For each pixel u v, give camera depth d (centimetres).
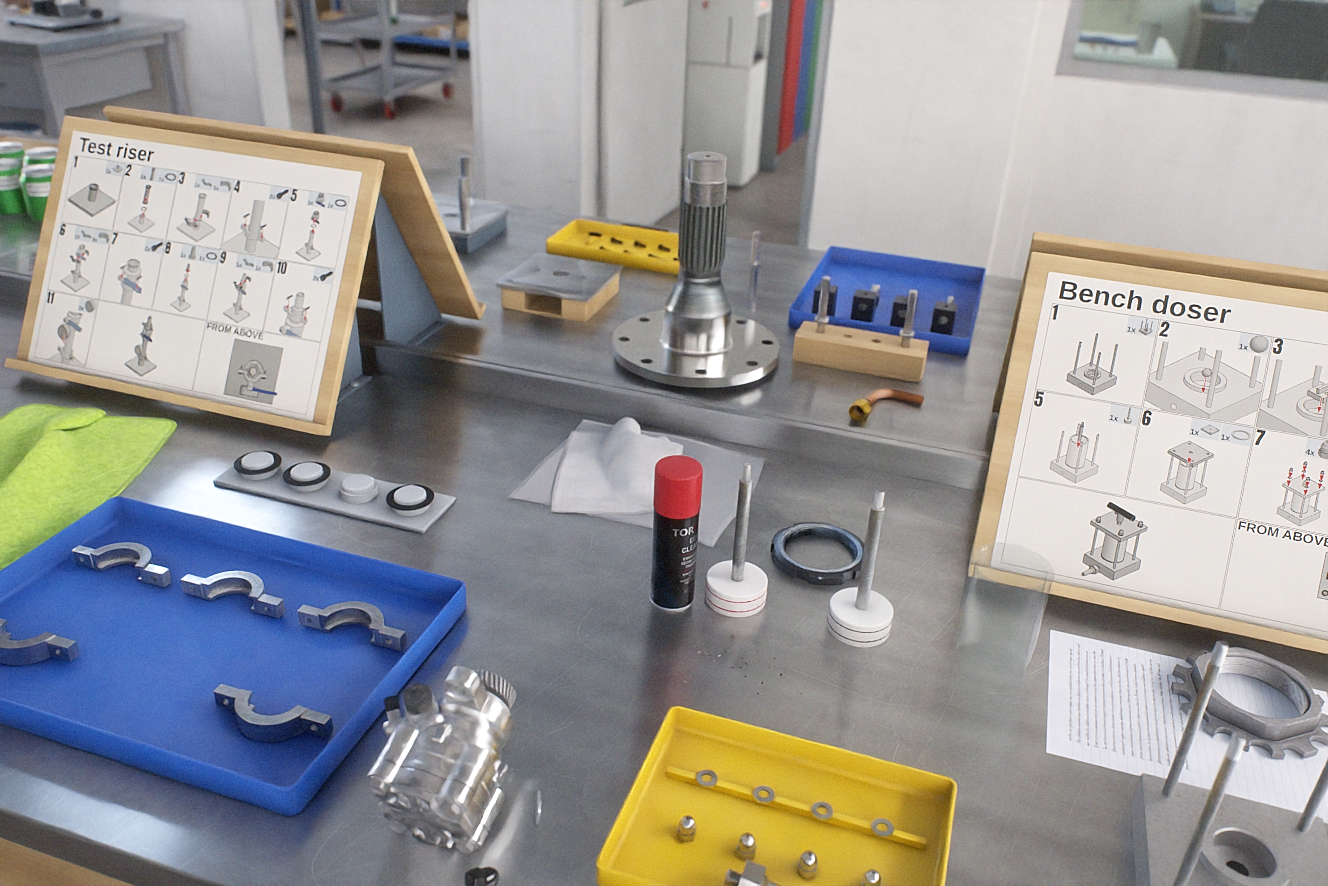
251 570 104.2
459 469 123.0
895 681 94.9
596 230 197.4
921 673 96.0
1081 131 341.9
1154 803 79.4
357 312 161.4
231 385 129.6
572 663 95.0
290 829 78.0
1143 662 98.6
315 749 84.4
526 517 115.0
